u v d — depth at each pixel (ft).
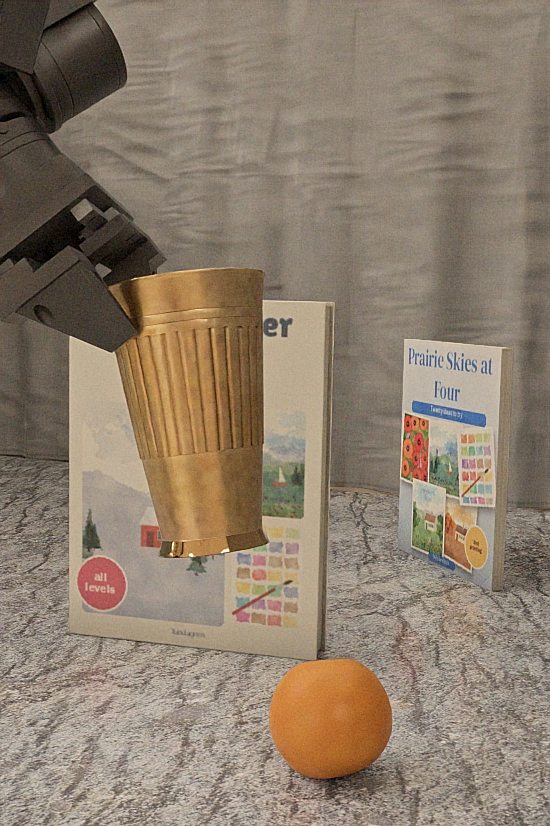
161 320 1.714
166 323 1.713
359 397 5.291
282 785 2.073
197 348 1.718
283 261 5.396
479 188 4.943
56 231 1.755
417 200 5.006
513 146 4.832
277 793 2.039
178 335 1.715
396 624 3.114
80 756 2.183
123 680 2.617
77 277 1.654
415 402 3.914
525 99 4.772
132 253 1.959
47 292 1.651
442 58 4.901
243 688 2.582
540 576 3.690
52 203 1.676
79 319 1.684
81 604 2.948
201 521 1.746
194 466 1.736
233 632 2.835
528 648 2.922
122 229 1.776
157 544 2.871
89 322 1.691
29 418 6.027
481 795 2.048
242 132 5.382
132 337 1.740
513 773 2.146
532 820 1.952
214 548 1.743
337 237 5.232
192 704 2.474
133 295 1.723
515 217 4.835
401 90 5.031
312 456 2.735
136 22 5.594
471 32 4.880
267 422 2.759
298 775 2.118
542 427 4.872
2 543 4.002
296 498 2.756
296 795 2.033
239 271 1.742
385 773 2.135
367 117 5.151
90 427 2.894
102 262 1.878
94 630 2.944
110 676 2.643
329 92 5.177
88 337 1.701
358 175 5.191
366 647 2.904
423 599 3.379
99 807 1.967
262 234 5.382
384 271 5.155
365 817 1.952
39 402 6.005
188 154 5.498
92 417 2.890
